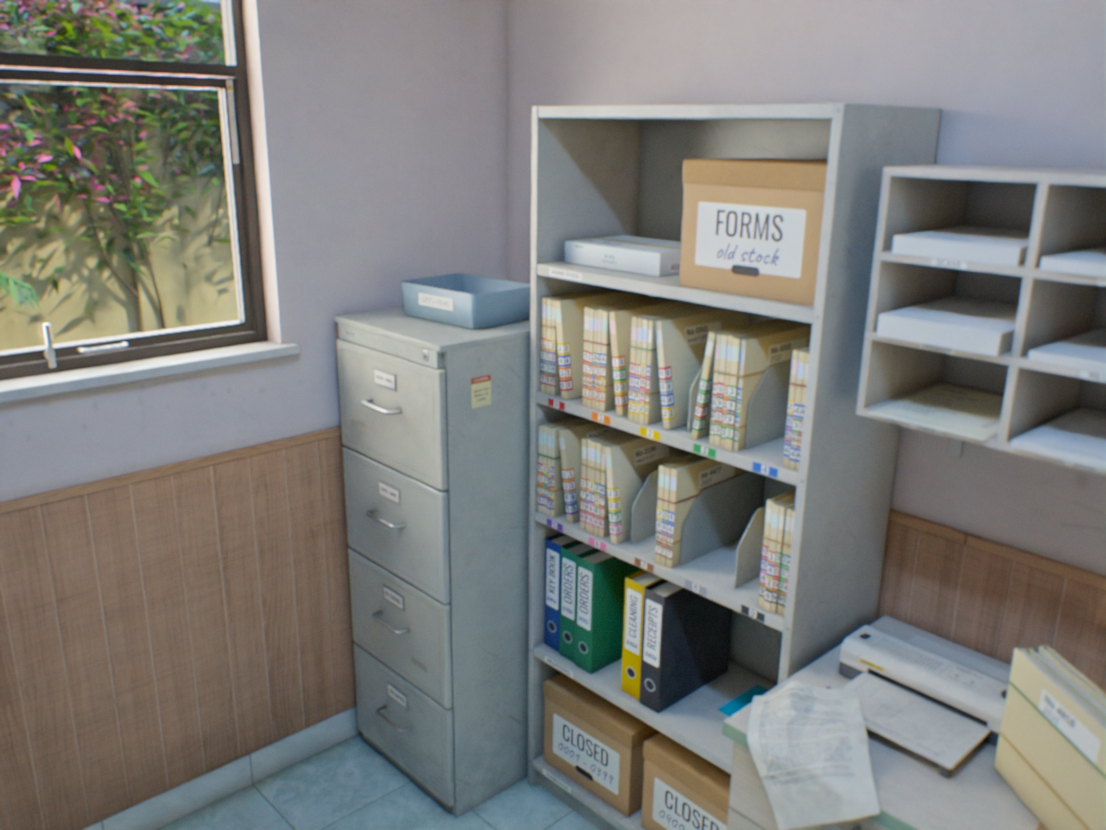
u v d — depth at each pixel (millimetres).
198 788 2568
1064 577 1844
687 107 1846
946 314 1668
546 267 2233
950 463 1979
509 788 2684
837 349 1775
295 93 2324
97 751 2347
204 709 2527
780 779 1665
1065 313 1616
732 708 2296
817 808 1613
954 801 1552
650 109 1914
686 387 2096
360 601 2689
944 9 1813
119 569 2281
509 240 2880
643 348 2059
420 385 2252
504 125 2783
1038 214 1457
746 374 1897
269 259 2405
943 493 2003
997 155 1793
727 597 2013
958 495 1980
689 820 2270
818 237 1722
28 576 2141
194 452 2354
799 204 1736
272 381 2456
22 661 2174
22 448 2079
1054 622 1874
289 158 2351
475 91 2686
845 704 1750
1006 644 1956
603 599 2401
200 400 2334
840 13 1968
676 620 2240
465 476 2306
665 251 2102
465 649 2441
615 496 2232
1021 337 1510
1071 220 1538
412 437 2322
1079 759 1407
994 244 1524
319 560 2672
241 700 2600
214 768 2590
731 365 1901
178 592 2400
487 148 2760
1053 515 1844
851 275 1749
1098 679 1833
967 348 1560
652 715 2272
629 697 2342
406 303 2484
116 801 2413
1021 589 1910
